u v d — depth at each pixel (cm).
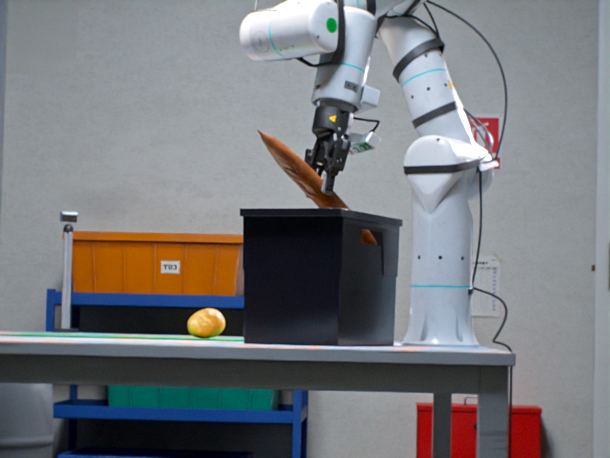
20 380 300.2
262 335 330.3
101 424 631.6
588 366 623.5
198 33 636.4
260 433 628.5
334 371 298.4
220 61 635.5
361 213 333.5
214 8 636.5
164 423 630.5
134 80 636.8
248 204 632.5
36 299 635.0
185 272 588.2
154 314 632.5
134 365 299.6
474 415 602.4
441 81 375.1
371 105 348.5
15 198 637.1
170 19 637.2
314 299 326.6
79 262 589.8
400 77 378.5
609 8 564.6
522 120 628.8
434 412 474.8
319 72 348.8
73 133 637.1
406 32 377.5
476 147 374.4
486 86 630.0
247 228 332.2
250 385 298.8
